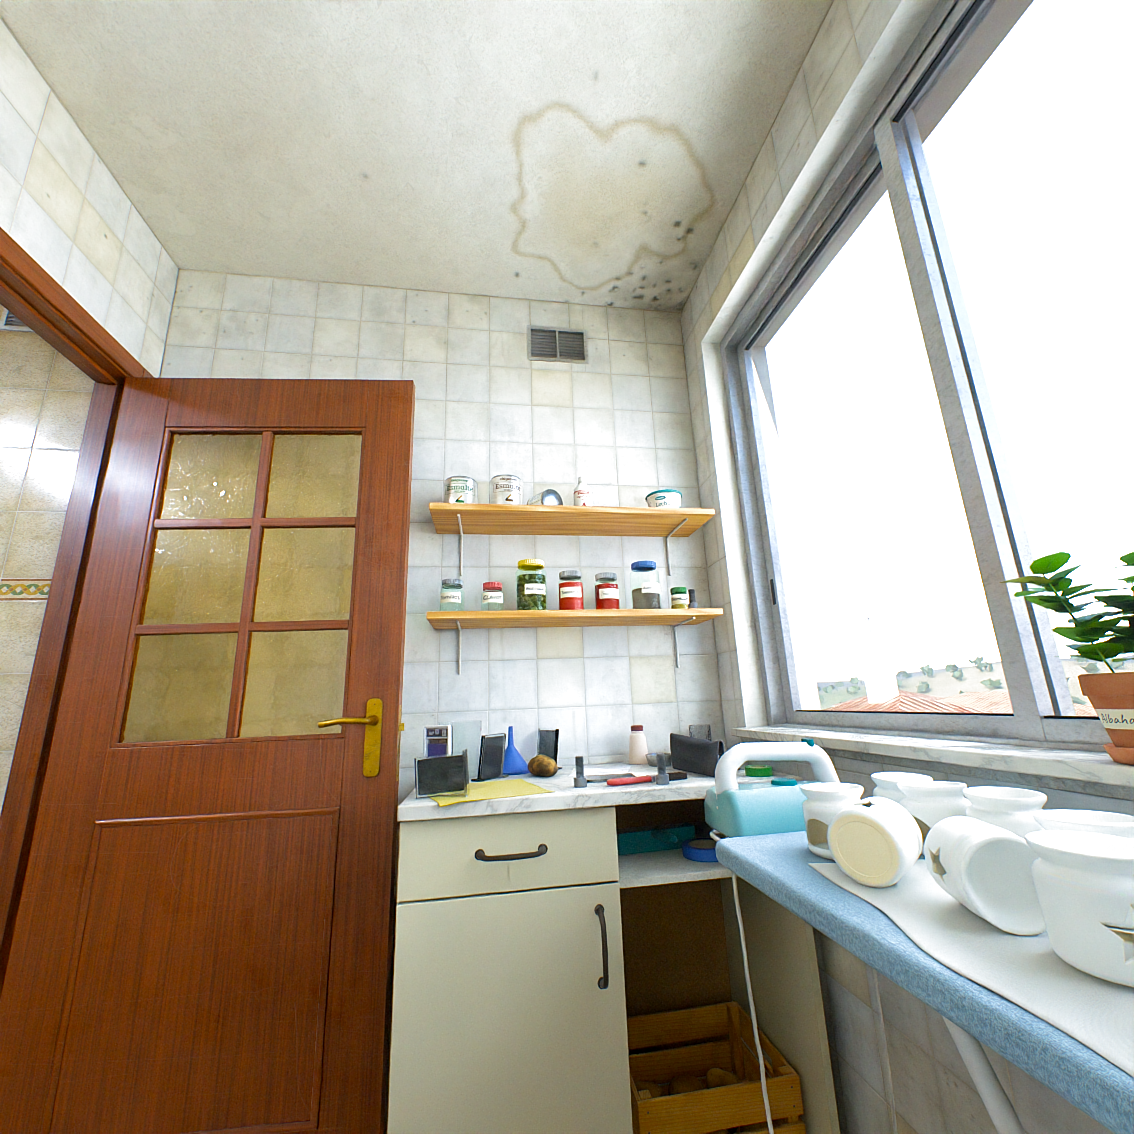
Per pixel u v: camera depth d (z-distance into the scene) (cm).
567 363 193.8
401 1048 95.6
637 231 171.6
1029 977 37.8
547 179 153.3
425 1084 94.9
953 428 94.4
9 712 138.5
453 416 181.0
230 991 116.8
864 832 56.9
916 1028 92.8
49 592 139.2
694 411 193.8
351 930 121.5
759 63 127.2
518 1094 96.7
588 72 127.6
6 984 114.1
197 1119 110.8
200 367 170.8
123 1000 115.0
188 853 123.0
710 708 169.5
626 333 201.6
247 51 120.9
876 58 105.4
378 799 128.9
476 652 162.0
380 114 134.8
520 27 118.6
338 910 122.3
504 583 169.0
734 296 166.8
